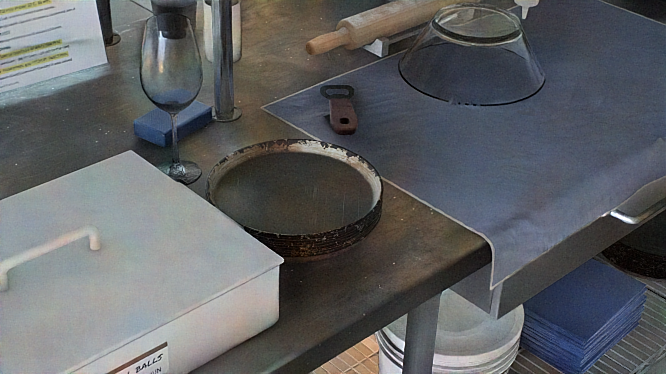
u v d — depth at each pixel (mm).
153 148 1496
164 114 1527
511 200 1412
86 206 1208
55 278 1095
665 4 2002
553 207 1411
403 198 1409
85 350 1004
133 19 4013
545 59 1781
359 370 2420
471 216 1377
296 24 1871
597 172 1477
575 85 1704
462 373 1743
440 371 1743
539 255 1427
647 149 1540
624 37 1868
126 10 4081
